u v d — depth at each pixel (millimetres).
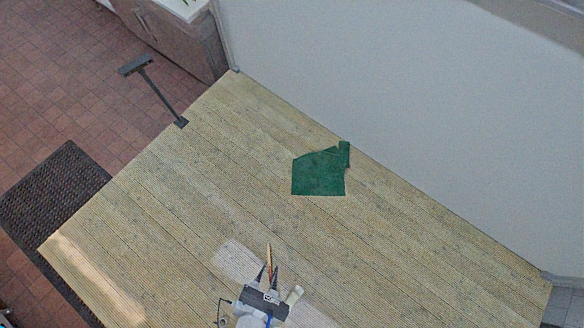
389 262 1062
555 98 546
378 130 1031
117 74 2422
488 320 989
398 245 1087
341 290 1021
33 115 2247
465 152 826
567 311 1189
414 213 1138
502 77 582
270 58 1130
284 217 1125
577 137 578
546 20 461
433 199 1163
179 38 1759
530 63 527
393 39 681
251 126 1290
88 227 1099
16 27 2625
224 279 1031
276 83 1268
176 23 1606
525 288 1032
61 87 2360
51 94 2330
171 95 2342
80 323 1677
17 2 2758
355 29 733
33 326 1668
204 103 1337
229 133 1274
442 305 1006
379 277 1040
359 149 1246
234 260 1058
